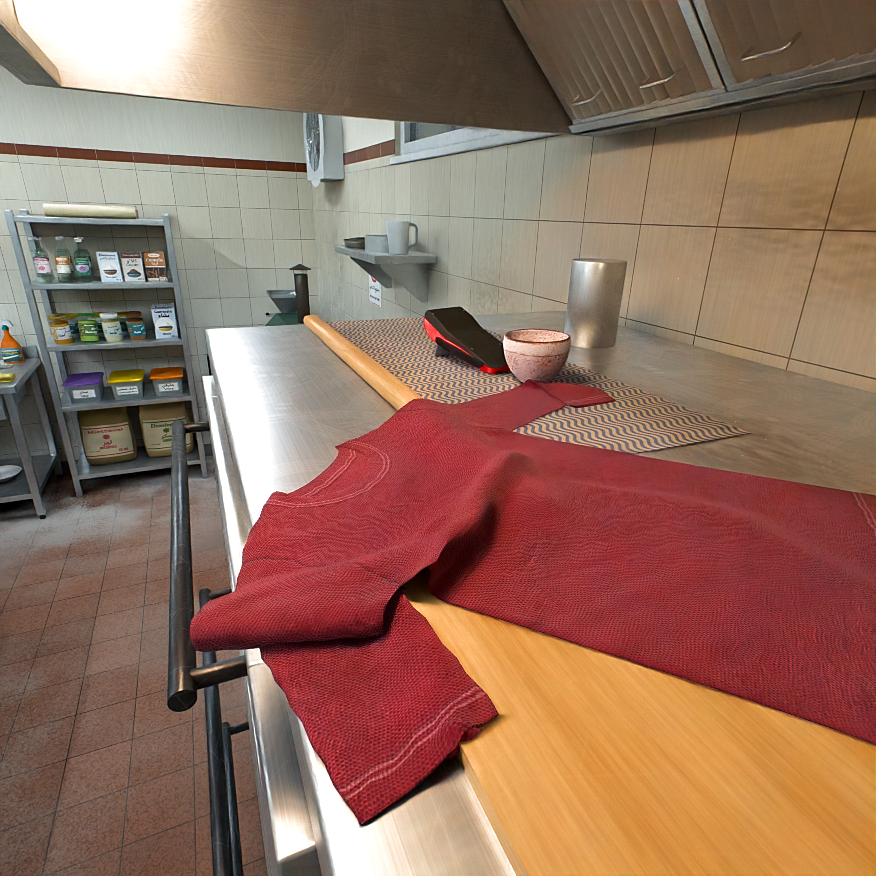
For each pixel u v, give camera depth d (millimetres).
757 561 398
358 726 278
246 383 816
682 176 1113
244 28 976
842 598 363
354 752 265
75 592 2872
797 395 815
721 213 1045
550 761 253
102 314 3552
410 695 288
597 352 1045
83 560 3126
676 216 1137
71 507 3661
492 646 318
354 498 494
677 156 1119
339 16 1023
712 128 1042
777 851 222
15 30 658
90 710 2215
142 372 3859
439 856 226
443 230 2137
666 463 577
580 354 1028
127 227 3724
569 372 905
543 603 350
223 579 2984
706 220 1075
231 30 971
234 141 3786
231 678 479
